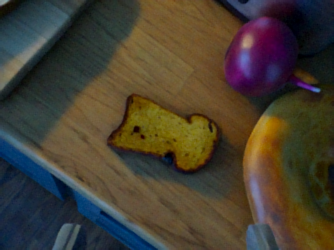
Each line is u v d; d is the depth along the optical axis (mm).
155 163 379
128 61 404
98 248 1201
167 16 430
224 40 438
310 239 341
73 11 387
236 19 450
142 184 370
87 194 359
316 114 394
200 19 439
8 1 360
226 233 374
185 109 402
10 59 358
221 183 388
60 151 362
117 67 399
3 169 1206
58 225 1195
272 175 353
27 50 364
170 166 381
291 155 373
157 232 360
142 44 413
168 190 374
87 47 398
